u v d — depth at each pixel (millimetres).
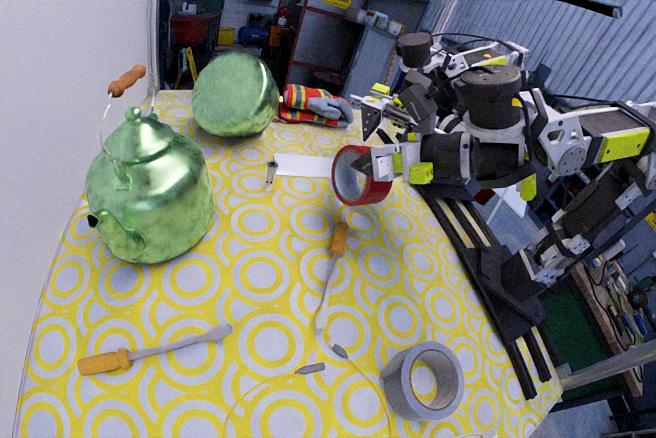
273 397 248
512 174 206
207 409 217
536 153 226
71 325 207
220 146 517
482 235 599
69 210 289
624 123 148
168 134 253
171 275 304
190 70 2501
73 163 289
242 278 337
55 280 227
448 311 400
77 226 289
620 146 150
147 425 180
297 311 330
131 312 253
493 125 189
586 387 685
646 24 1038
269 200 450
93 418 157
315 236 426
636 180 176
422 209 580
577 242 281
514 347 359
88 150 333
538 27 2528
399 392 255
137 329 244
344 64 2426
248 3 4279
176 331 261
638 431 722
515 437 258
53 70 184
